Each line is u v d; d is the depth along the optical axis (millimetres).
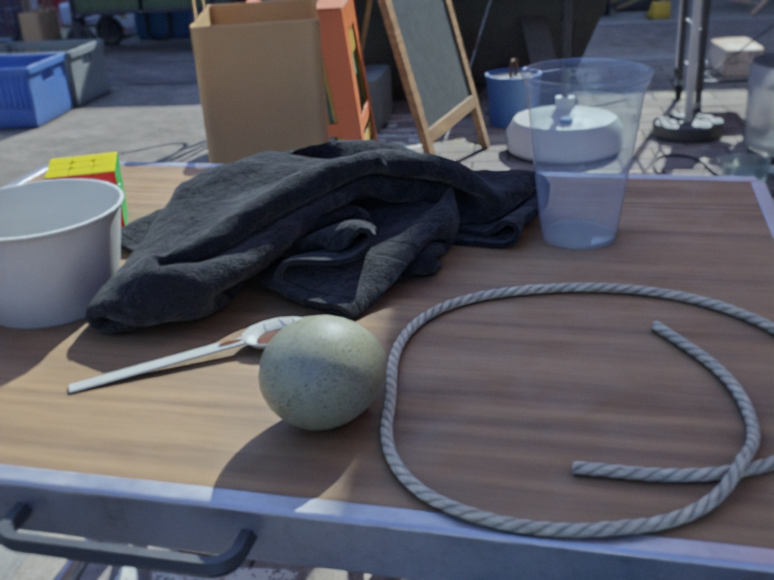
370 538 411
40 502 449
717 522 397
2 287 582
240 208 614
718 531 392
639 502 412
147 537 443
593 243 687
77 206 667
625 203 762
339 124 2111
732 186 787
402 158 663
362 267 617
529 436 462
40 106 3608
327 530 414
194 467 452
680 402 484
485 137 2947
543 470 436
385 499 422
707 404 481
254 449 463
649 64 4109
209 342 571
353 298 591
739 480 411
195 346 567
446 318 586
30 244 565
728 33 4754
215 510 425
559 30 3647
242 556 412
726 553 378
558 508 410
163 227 666
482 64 3702
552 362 529
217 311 611
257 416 491
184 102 3902
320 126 1051
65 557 421
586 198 777
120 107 3879
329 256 617
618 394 494
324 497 425
